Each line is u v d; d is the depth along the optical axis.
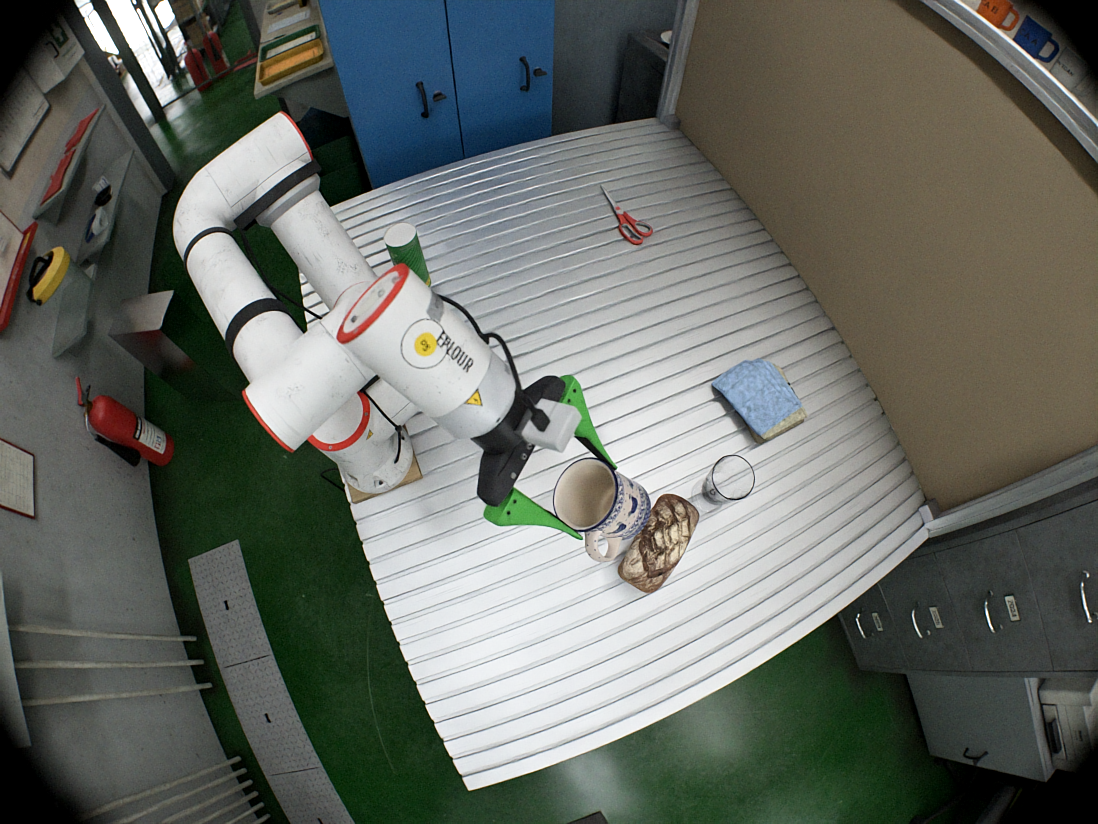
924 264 0.731
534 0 0.981
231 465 1.723
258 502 1.676
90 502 1.195
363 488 0.864
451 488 0.925
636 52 1.555
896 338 0.882
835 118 0.771
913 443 0.920
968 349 0.691
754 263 1.127
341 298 0.472
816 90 0.774
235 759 1.244
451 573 0.856
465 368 0.389
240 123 2.594
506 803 1.313
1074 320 0.429
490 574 0.857
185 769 1.007
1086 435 0.447
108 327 1.590
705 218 1.186
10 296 0.830
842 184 0.851
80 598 0.952
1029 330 0.532
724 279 1.103
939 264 0.693
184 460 1.718
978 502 0.719
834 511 0.908
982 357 0.661
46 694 0.621
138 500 1.533
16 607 0.653
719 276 1.106
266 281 0.607
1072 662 0.522
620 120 1.938
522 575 0.870
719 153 1.203
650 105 1.676
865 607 1.379
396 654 1.506
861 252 0.889
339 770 1.317
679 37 1.022
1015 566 0.717
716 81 1.050
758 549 0.880
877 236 0.824
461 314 1.048
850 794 1.266
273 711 1.381
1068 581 0.554
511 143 1.454
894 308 0.857
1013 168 0.442
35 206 1.024
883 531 0.890
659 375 1.007
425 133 1.277
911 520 0.897
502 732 0.750
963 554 0.895
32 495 0.867
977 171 0.516
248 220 0.568
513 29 1.053
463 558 0.866
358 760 1.342
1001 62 0.341
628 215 1.151
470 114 1.281
